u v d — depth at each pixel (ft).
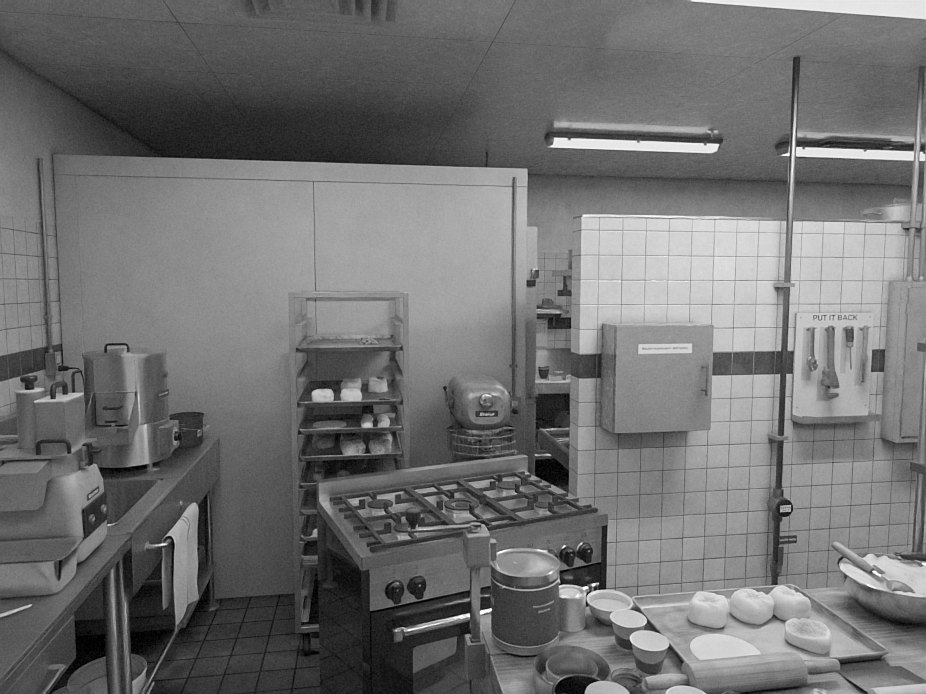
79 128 11.894
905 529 10.702
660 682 4.234
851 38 8.780
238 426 11.653
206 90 11.201
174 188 11.159
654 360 9.177
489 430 10.530
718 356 9.919
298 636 10.589
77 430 6.465
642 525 9.949
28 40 8.910
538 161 17.624
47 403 6.168
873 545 10.630
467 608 7.022
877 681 4.417
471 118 13.061
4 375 9.287
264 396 11.682
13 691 4.640
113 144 13.543
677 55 9.445
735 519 10.192
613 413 9.201
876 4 7.133
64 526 6.137
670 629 5.113
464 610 7.009
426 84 10.841
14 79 9.654
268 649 10.211
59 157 10.840
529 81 10.669
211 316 11.426
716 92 11.260
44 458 6.085
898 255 10.267
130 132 14.330
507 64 9.846
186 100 11.816
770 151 16.241
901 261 10.284
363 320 11.850
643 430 9.238
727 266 9.822
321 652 8.300
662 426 9.279
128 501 8.996
